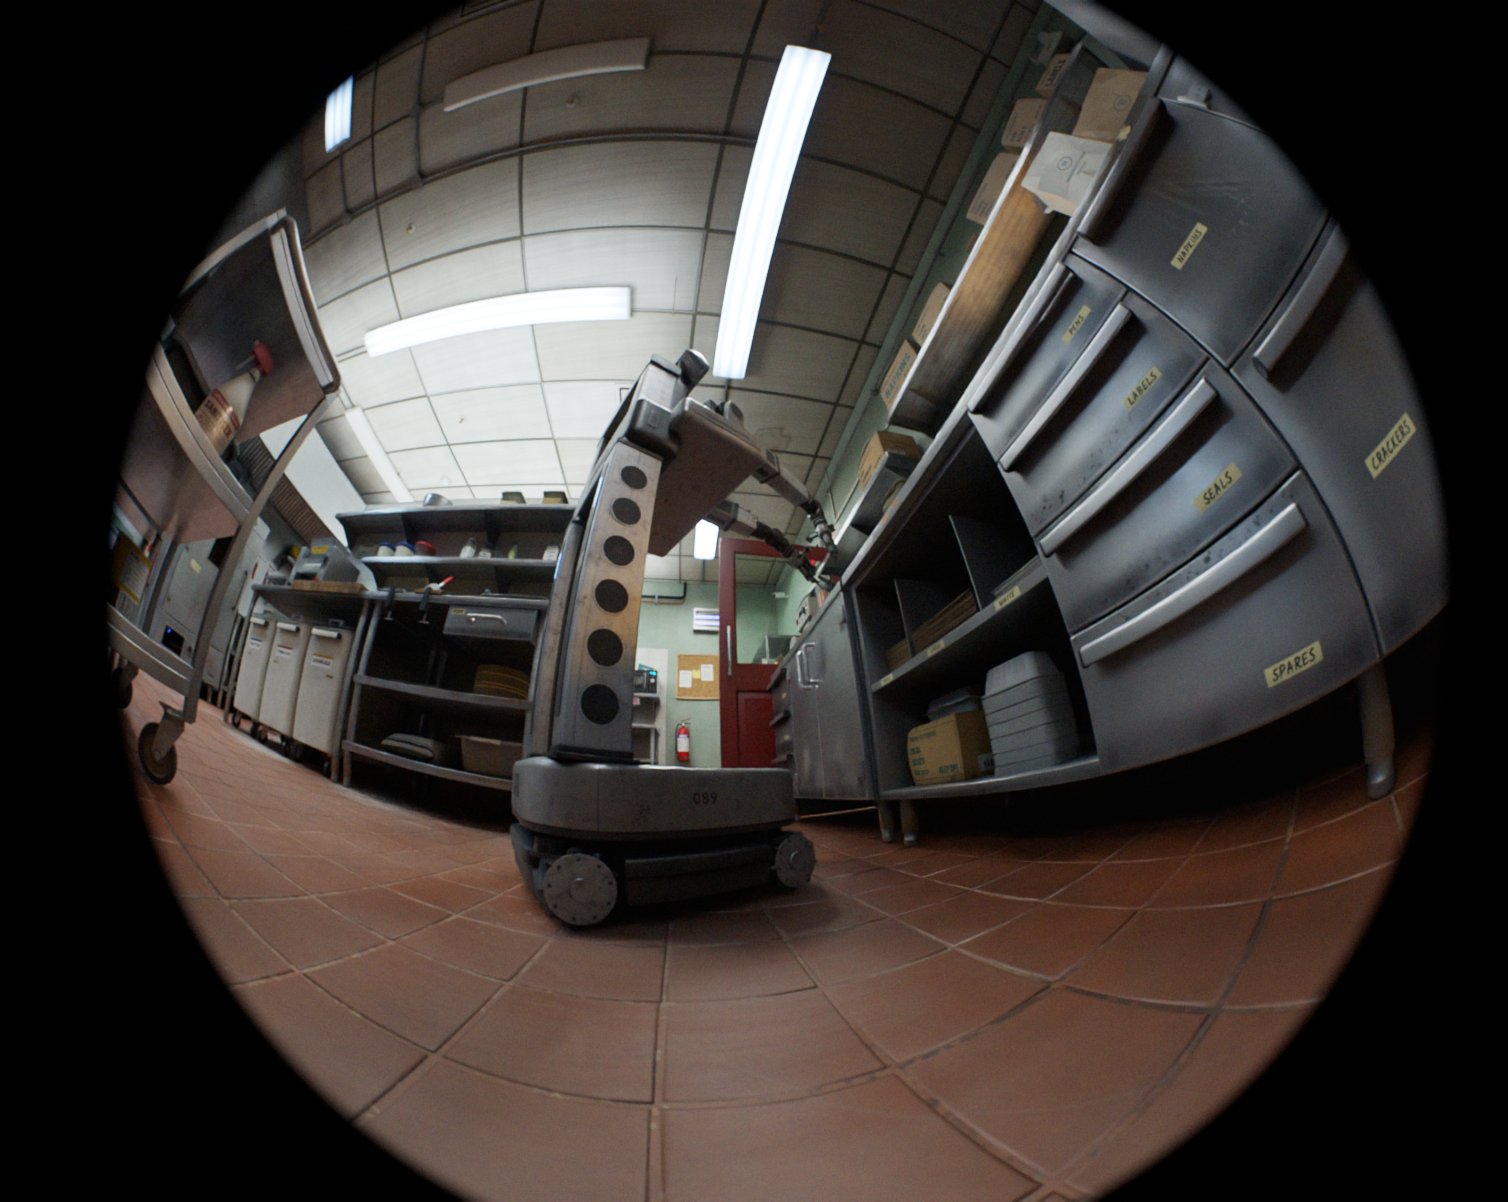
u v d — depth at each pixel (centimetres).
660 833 50.5
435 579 188.7
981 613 69.7
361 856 29.9
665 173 120.1
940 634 87.3
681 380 132.9
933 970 24.9
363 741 104.0
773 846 66.1
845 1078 11.6
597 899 40.1
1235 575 19.3
